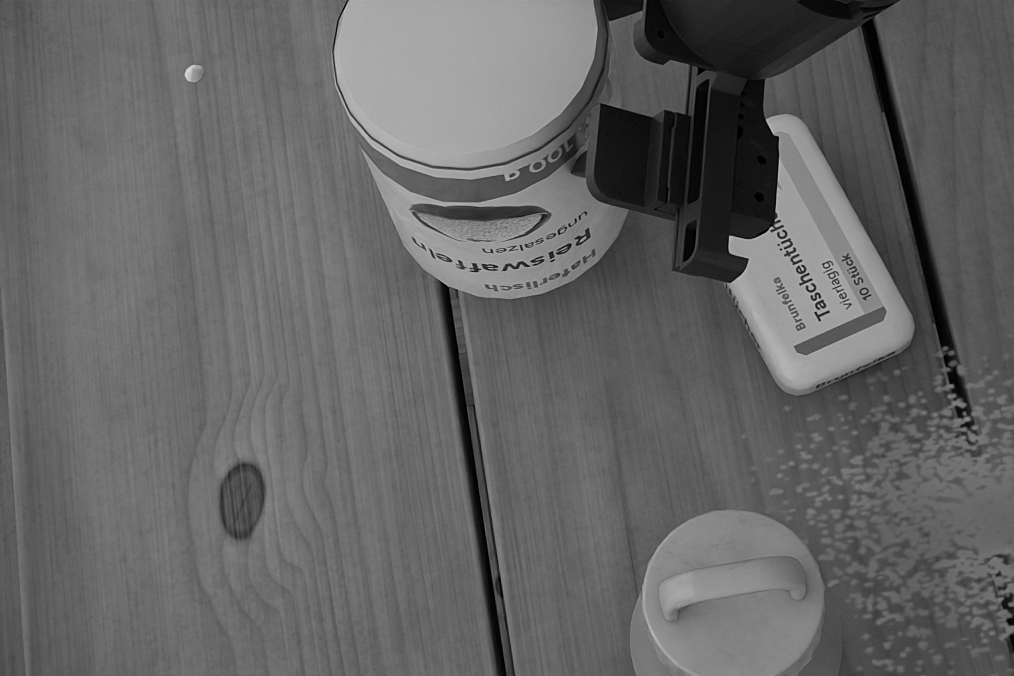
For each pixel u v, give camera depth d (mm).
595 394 770
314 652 748
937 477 744
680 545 581
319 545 762
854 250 753
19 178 830
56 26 852
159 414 787
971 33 803
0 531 1098
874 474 747
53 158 831
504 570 751
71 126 835
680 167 598
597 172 596
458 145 646
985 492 739
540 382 774
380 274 797
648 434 762
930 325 765
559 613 743
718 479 753
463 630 745
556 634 740
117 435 786
